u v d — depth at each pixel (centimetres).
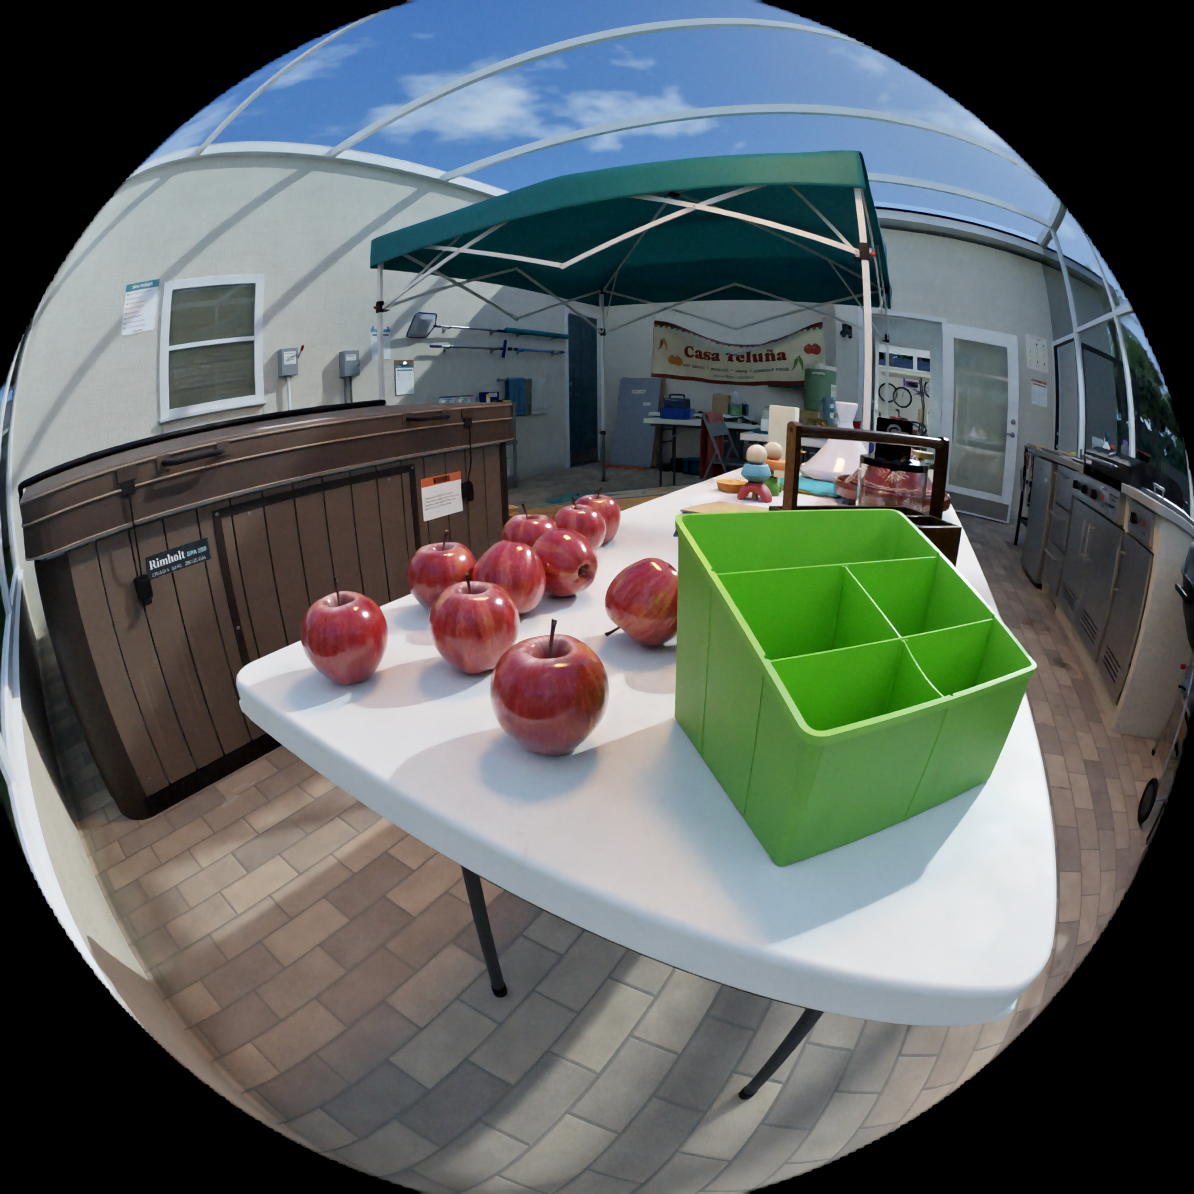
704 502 116.3
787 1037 48.4
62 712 148.5
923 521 62.7
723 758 31.9
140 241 210.9
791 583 32.6
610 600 49.7
